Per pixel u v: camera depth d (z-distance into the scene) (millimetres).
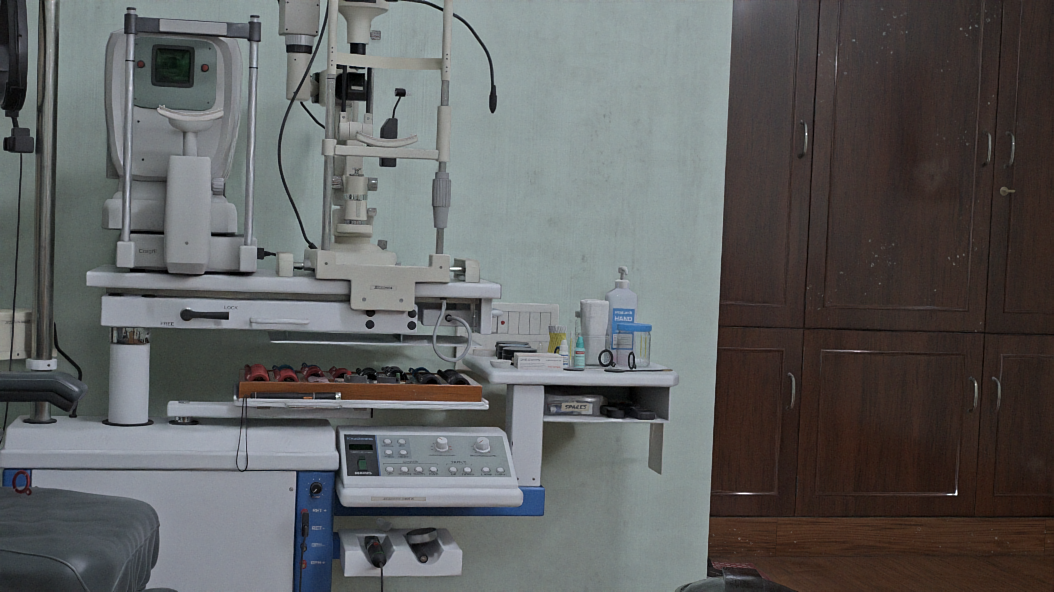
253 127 2812
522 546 3507
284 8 3015
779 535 4770
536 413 3047
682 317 3546
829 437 4786
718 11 3518
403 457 2855
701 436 3573
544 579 3522
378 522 2963
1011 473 4912
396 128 3112
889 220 4780
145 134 2839
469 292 2926
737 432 4728
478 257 3447
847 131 4736
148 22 2764
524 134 3450
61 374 2602
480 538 3488
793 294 4735
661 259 3528
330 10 2850
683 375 3555
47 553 2138
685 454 3568
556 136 3464
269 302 2867
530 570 3514
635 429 3541
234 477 2817
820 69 4707
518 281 3468
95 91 3268
